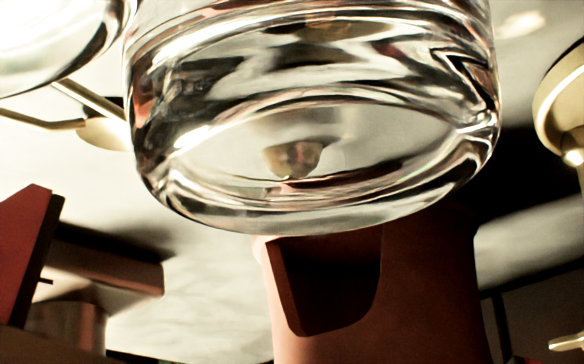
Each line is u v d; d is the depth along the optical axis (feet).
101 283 1.593
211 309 1.964
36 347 0.277
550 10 1.133
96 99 1.023
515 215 1.676
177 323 2.023
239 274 1.803
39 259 0.431
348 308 1.739
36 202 0.453
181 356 2.238
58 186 1.415
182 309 1.948
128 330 2.033
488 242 1.778
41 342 0.279
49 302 1.636
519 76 1.261
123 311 1.717
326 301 1.732
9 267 0.404
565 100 1.293
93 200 1.467
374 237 1.610
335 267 1.718
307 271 1.722
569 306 1.894
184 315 1.982
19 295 0.411
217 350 2.222
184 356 2.240
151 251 1.666
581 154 1.357
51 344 0.280
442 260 1.491
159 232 1.597
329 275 1.751
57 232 1.559
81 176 1.394
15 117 1.151
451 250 1.511
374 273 1.764
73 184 1.414
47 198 0.460
